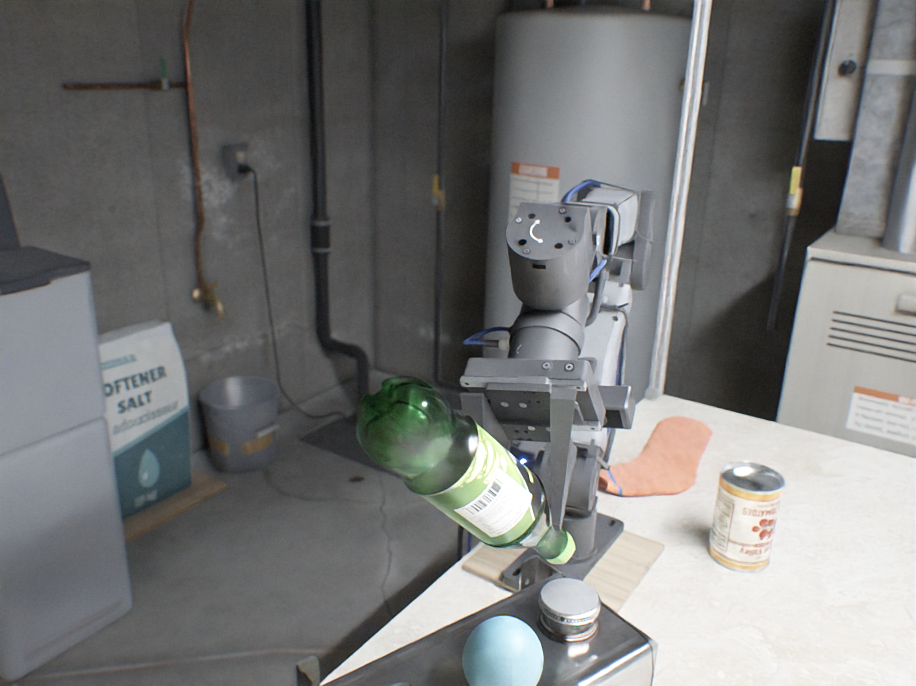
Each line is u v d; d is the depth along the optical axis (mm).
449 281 3258
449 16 2931
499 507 547
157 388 2395
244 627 2008
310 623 2029
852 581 937
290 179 2949
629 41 2065
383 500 2589
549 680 618
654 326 2465
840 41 1811
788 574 946
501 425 650
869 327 1664
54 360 1712
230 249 2783
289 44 2808
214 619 2033
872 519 1065
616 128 2138
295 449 2898
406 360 3505
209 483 2628
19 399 1665
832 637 845
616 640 663
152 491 2465
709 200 2587
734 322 2649
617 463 1191
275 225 2936
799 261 2484
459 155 3069
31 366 1672
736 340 2662
